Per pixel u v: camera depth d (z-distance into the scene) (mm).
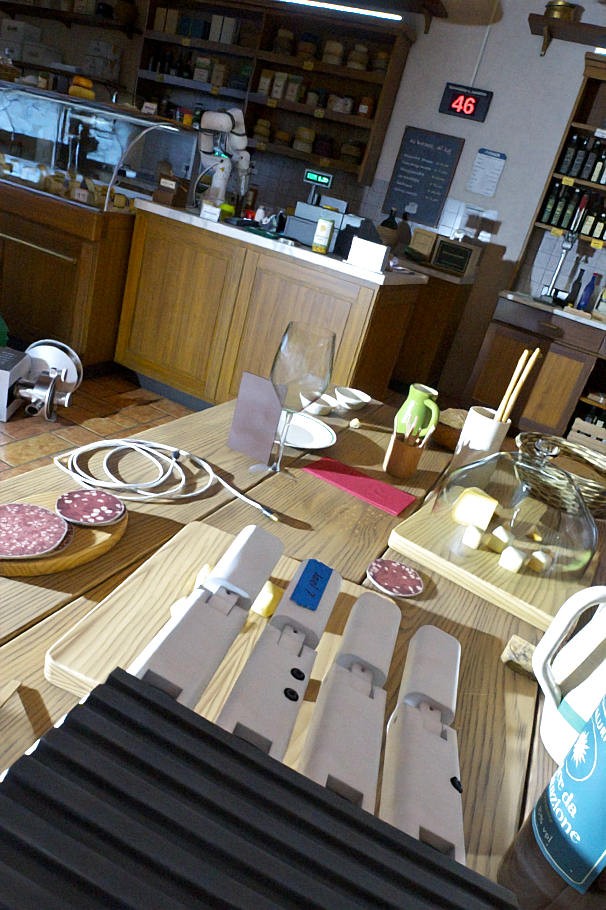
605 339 3718
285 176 4912
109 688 91
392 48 4328
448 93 4229
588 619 720
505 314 3924
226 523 707
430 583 703
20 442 2320
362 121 4325
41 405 2393
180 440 882
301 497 818
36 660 453
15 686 422
